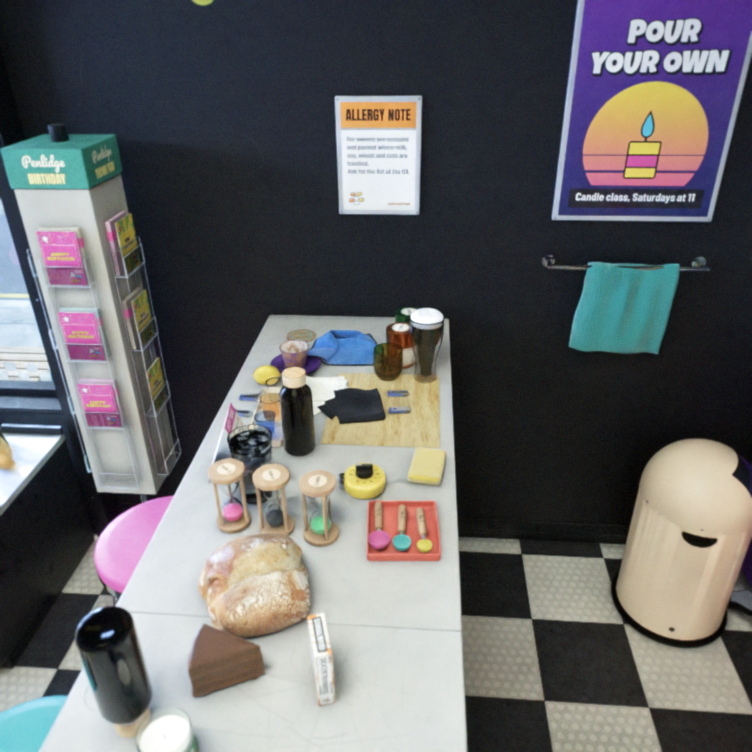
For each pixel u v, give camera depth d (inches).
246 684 38.99
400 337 70.27
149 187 78.62
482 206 76.54
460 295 82.13
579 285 80.26
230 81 72.12
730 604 84.59
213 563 43.15
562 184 74.06
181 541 49.46
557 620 87.19
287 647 41.19
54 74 73.24
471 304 82.60
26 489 83.53
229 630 40.86
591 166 72.87
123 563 61.56
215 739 36.09
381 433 61.33
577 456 92.47
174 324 87.39
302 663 40.18
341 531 50.18
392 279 81.83
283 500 48.16
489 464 94.36
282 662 40.26
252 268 82.61
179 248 82.10
